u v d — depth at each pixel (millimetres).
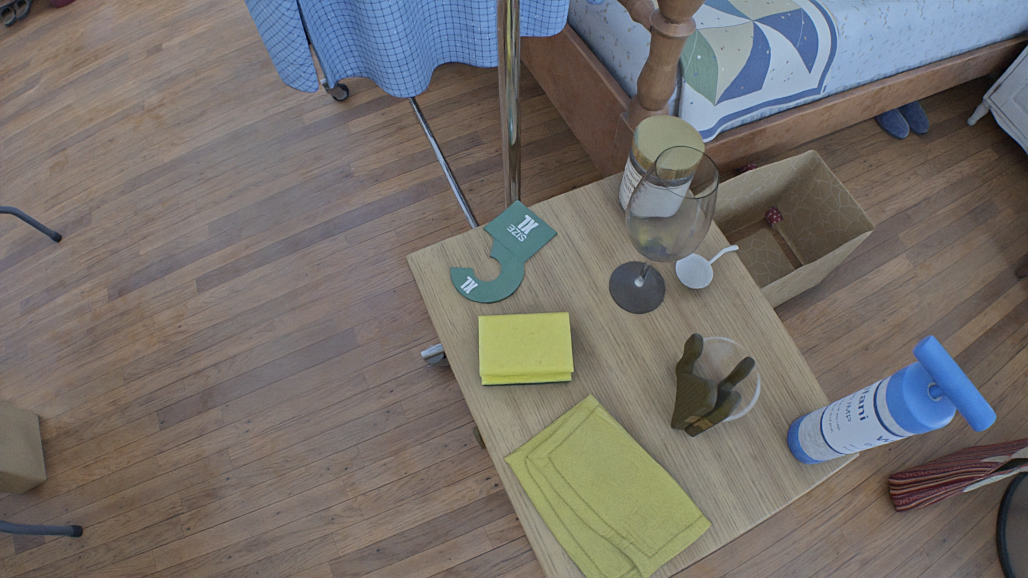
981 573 990
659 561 501
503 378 573
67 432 1183
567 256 653
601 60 1042
